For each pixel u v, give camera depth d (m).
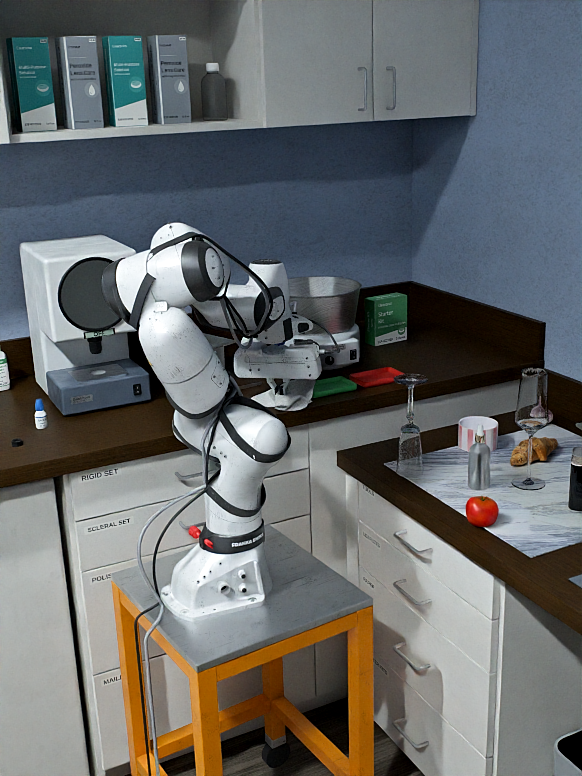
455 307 2.728
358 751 1.947
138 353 2.581
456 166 2.644
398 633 2.152
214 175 2.562
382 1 2.316
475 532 1.817
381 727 2.312
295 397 2.158
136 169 2.461
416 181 2.830
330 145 2.694
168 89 2.223
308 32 2.252
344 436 2.253
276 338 2.097
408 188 2.850
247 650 1.713
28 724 2.110
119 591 1.954
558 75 2.235
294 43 2.244
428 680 2.066
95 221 2.450
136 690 2.043
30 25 2.239
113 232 2.479
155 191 2.500
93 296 2.113
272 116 2.269
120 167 2.441
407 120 2.784
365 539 2.218
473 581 1.842
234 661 1.706
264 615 1.805
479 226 2.598
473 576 1.839
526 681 1.887
